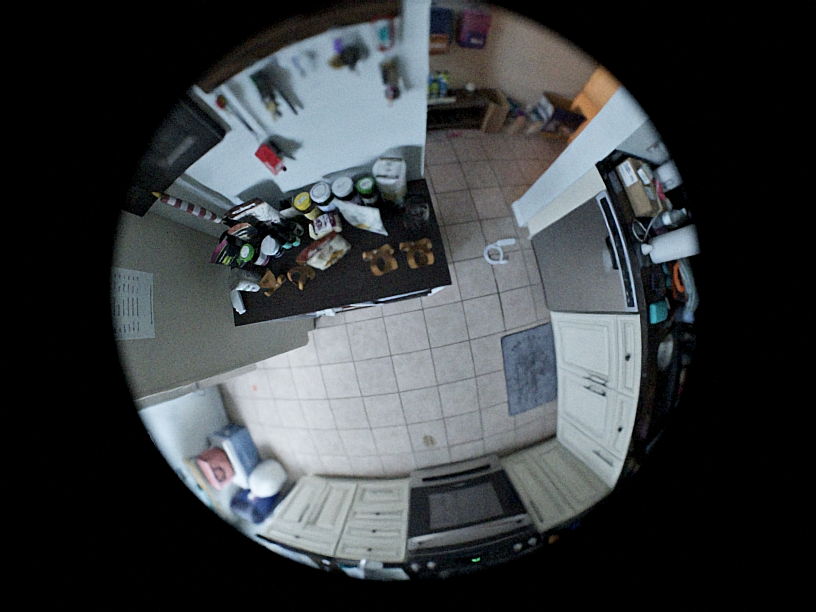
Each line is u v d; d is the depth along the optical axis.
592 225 0.727
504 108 1.225
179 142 0.187
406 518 0.779
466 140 1.557
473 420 1.319
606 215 0.617
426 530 0.645
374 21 0.132
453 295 1.426
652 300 0.467
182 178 0.296
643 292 0.478
